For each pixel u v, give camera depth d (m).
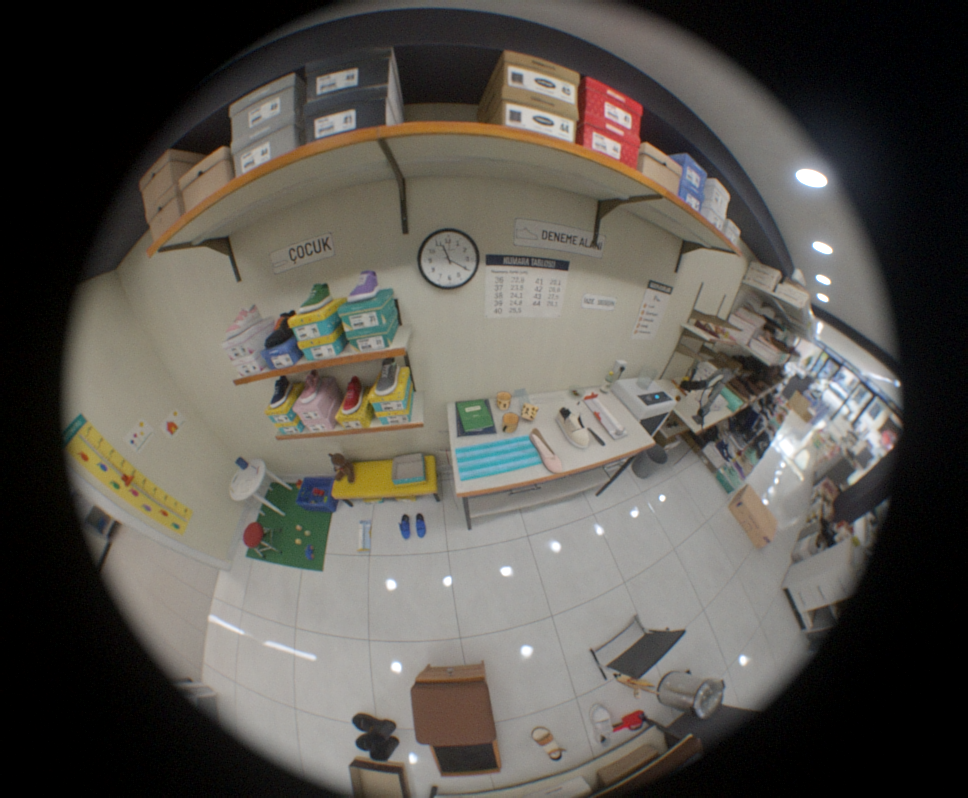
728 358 1.374
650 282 0.924
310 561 0.993
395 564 1.113
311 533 1.162
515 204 0.633
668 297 1.003
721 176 0.274
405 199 0.549
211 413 0.849
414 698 0.329
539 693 0.472
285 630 0.550
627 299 0.993
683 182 0.321
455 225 0.662
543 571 1.102
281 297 0.645
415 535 1.296
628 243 0.771
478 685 0.406
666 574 0.907
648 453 1.655
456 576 1.087
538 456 0.953
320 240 0.559
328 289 0.637
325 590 0.868
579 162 0.341
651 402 1.116
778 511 0.849
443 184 0.545
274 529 1.042
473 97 0.291
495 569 1.129
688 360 1.485
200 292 0.433
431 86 0.224
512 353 1.115
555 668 0.589
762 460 1.435
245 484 0.967
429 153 0.342
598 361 1.270
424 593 0.982
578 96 0.192
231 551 0.779
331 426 0.879
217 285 0.467
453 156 0.370
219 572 0.617
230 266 0.453
